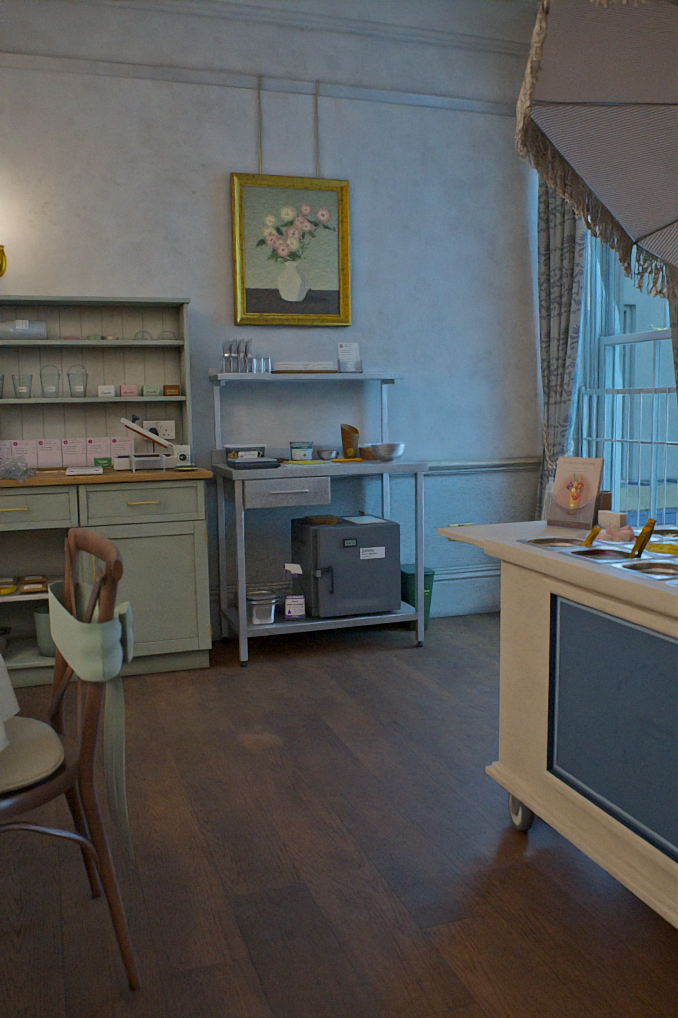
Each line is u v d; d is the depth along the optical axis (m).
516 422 4.717
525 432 4.743
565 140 2.152
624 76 1.835
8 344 3.647
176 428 4.076
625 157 2.129
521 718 2.188
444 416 4.574
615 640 1.792
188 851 2.241
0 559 3.888
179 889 2.061
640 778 1.735
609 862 1.823
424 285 4.453
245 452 4.032
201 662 3.829
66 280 3.889
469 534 2.458
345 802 2.510
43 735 1.761
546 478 4.631
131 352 3.969
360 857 2.200
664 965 1.739
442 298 4.493
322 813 2.444
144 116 3.915
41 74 3.753
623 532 2.189
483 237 4.529
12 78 3.717
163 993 1.685
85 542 1.874
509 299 4.619
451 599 4.680
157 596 3.688
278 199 4.134
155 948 1.831
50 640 3.627
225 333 4.150
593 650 1.868
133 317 3.954
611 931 1.861
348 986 1.701
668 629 1.600
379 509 4.514
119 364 3.958
